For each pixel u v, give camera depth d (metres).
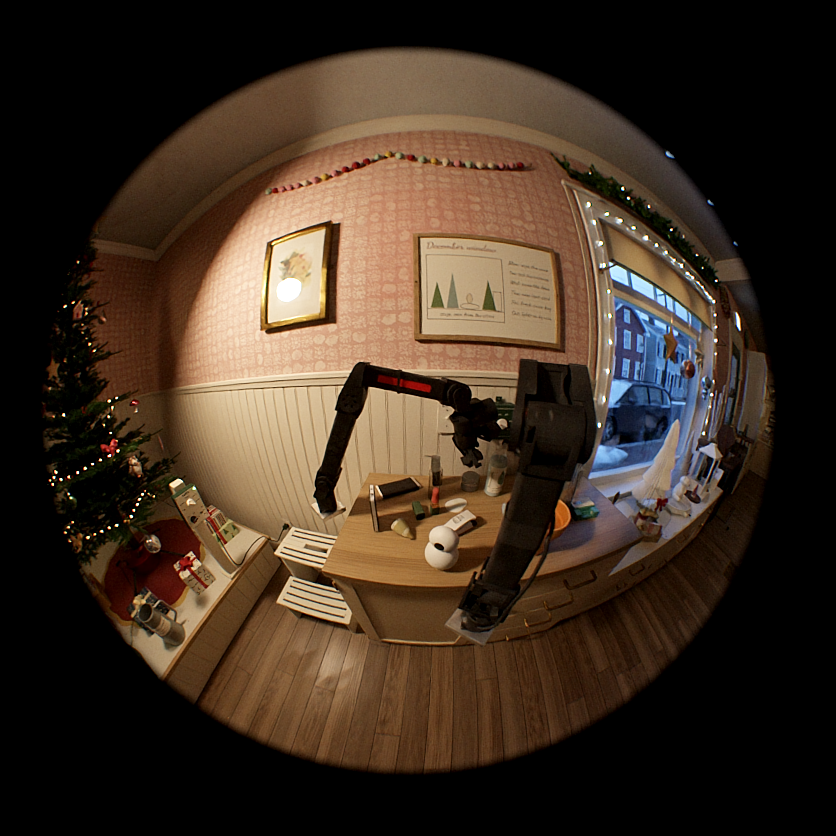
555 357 0.628
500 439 0.666
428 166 0.444
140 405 0.765
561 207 0.428
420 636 0.501
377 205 0.526
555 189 0.397
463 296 0.602
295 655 0.417
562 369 0.194
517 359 0.649
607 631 0.311
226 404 0.818
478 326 0.625
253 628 0.478
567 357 0.621
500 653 0.463
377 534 0.476
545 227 0.481
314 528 0.971
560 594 0.356
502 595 0.190
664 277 0.388
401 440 0.766
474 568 0.359
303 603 0.609
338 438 0.468
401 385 0.446
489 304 0.599
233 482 0.973
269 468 0.886
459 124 0.297
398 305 0.640
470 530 0.480
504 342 0.623
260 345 0.719
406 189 0.495
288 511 0.960
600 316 0.534
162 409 0.936
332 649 0.508
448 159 0.400
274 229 0.564
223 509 1.101
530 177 0.399
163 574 0.338
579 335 0.590
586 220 0.408
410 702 0.259
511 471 0.762
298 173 0.458
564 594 0.358
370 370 0.432
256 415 0.808
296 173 0.457
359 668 0.427
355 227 0.561
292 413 0.783
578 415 0.144
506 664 0.391
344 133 0.343
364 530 0.488
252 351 0.729
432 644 0.528
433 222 0.537
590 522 0.405
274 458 0.862
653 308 0.533
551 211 0.447
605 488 0.809
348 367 0.713
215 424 0.865
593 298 0.536
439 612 0.403
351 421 0.460
